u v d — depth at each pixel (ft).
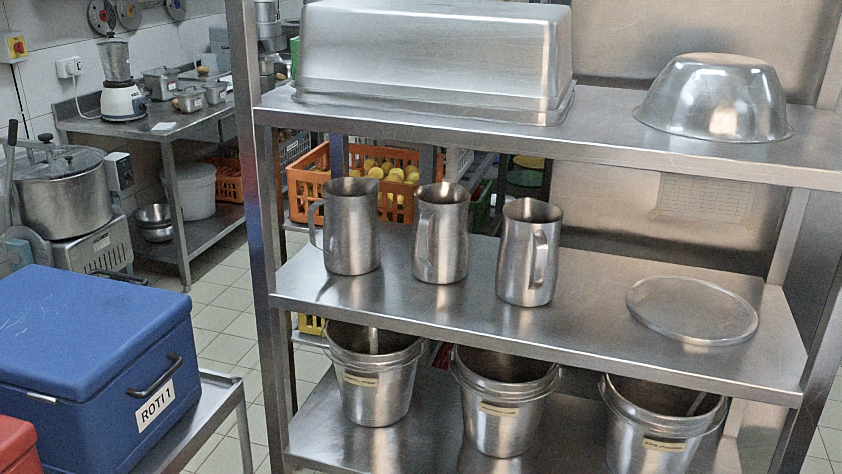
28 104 10.055
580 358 4.026
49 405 3.656
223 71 12.920
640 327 4.278
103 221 9.509
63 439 3.749
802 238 4.982
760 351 4.061
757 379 3.805
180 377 4.411
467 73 3.788
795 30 4.443
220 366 9.461
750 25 4.511
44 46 10.177
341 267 4.775
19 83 9.846
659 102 3.787
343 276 4.804
